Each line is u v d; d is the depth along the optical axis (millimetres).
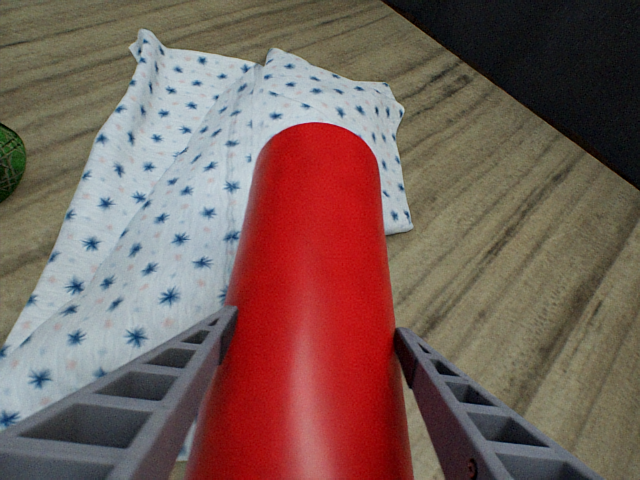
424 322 365
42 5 471
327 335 126
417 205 438
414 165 470
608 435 348
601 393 368
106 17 485
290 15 575
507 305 396
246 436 107
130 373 88
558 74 545
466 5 581
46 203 344
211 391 127
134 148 380
